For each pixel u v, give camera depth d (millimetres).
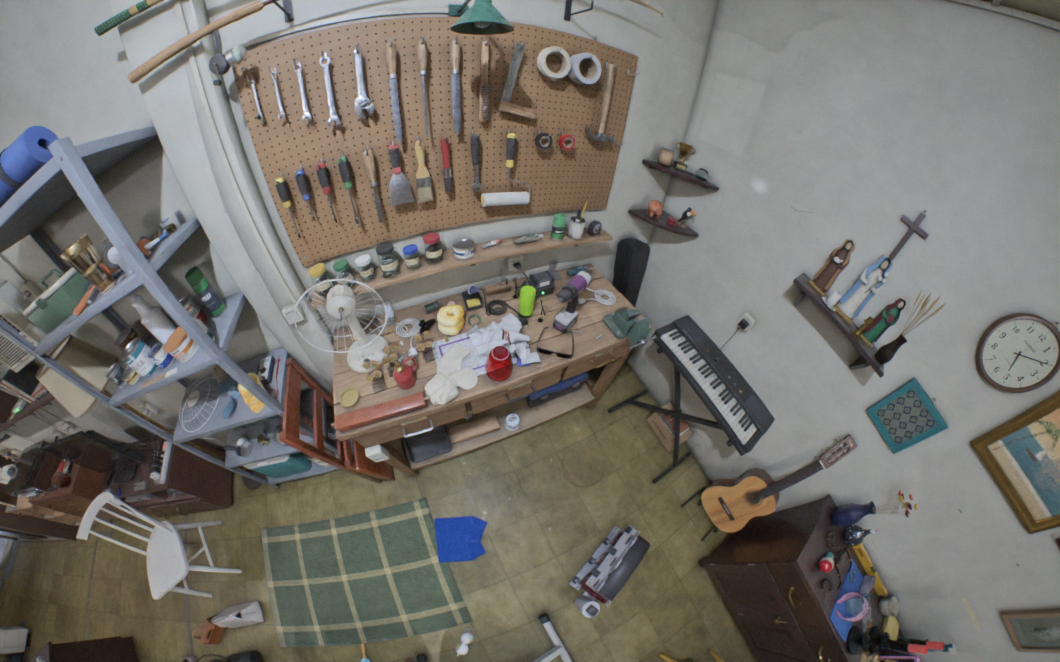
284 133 448
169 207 350
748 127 682
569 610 957
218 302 582
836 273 531
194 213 423
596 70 601
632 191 1180
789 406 869
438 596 979
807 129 458
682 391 1600
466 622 892
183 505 704
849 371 564
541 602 994
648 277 1648
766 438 1007
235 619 465
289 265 729
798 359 806
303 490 1247
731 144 798
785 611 435
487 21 303
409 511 1294
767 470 994
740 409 945
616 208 1231
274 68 303
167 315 484
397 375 841
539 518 1330
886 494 336
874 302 433
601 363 1215
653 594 975
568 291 929
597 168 989
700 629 758
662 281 1544
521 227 1111
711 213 1064
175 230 368
